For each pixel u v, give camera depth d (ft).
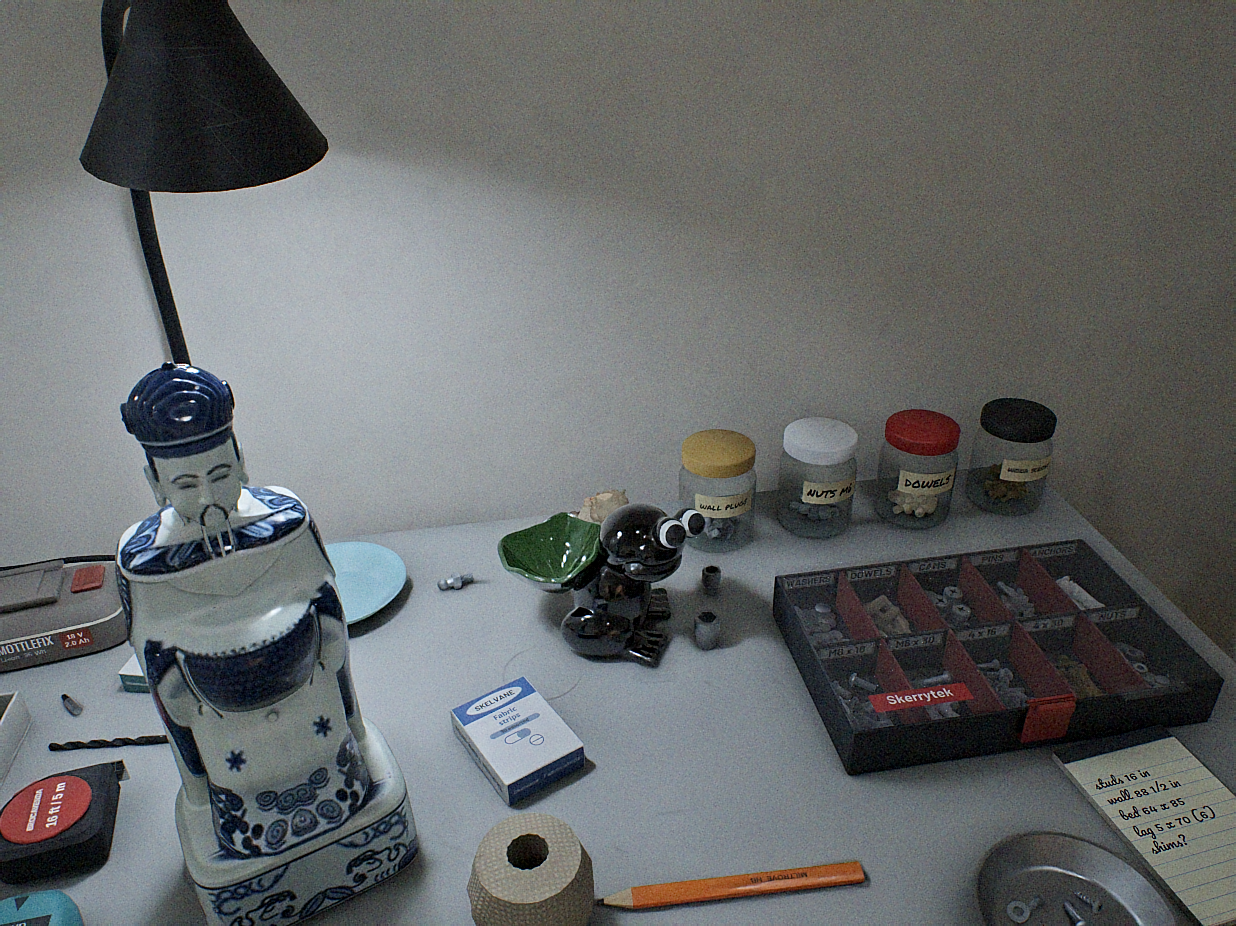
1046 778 2.192
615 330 2.968
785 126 2.744
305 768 1.801
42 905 1.856
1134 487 3.634
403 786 1.969
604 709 2.405
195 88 1.571
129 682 2.472
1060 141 2.903
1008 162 2.909
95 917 1.942
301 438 2.973
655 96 2.644
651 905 1.928
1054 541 2.976
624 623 2.514
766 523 3.092
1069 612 2.474
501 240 2.771
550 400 3.049
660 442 3.193
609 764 2.254
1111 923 1.837
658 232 2.836
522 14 2.489
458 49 2.505
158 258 2.523
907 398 3.268
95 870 2.036
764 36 2.614
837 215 2.902
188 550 1.626
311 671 1.751
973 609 2.665
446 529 3.101
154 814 2.158
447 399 2.989
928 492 2.959
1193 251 3.169
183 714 1.699
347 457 3.031
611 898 1.934
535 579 2.438
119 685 2.515
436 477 3.118
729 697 2.432
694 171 2.765
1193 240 3.148
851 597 2.575
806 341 3.096
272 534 1.679
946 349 3.198
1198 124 2.950
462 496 3.170
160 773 2.259
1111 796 2.120
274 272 2.709
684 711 2.394
